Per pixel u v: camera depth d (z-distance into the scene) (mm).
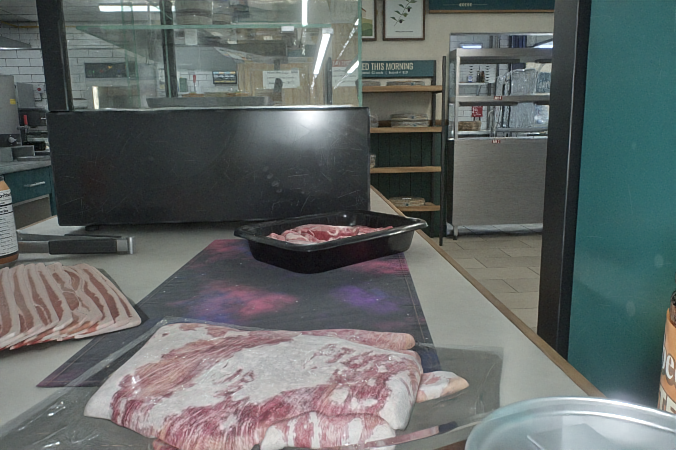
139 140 874
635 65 394
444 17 4825
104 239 750
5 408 349
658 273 375
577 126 493
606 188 436
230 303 540
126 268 685
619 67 414
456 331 462
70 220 891
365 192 913
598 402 118
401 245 722
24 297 522
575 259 490
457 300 542
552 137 528
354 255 665
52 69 846
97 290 556
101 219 894
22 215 3296
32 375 394
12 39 8951
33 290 549
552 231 534
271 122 882
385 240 696
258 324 483
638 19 389
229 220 908
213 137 880
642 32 385
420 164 5053
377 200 1233
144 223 901
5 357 426
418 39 4820
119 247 756
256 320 493
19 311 488
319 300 545
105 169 879
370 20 4773
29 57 7088
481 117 10173
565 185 504
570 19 486
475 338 447
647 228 386
